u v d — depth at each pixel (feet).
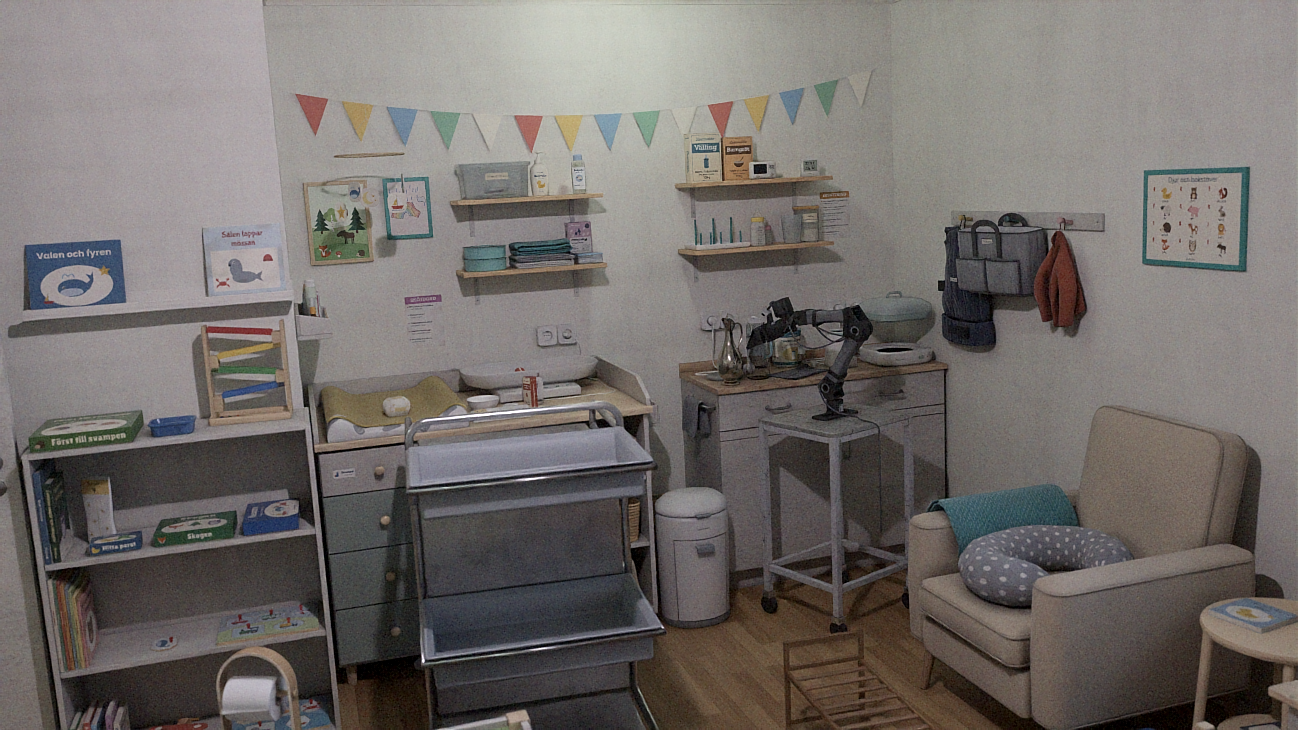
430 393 13.618
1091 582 9.674
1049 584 9.674
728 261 15.820
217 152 11.131
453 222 14.545
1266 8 10.021
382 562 12.538
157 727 11.249
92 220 10.867
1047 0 12.816
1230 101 10.499
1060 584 9.629
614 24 14.839
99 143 10.793
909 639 13.276
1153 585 9.805
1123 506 11.302
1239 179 10.441
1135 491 11.152
